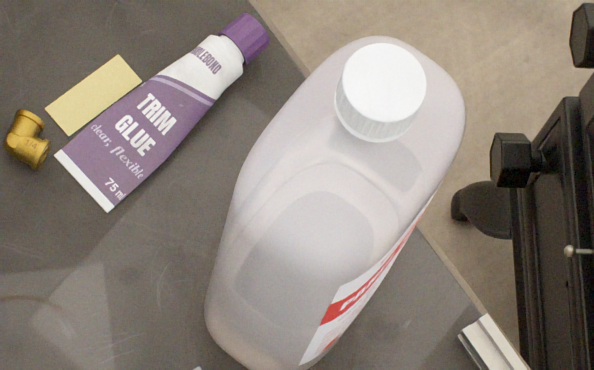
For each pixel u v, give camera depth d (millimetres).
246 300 865
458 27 2116
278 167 770
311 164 760
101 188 1002
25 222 990
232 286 865
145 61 1037
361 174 757
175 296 986
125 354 970
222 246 854
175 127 1009
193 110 1010
